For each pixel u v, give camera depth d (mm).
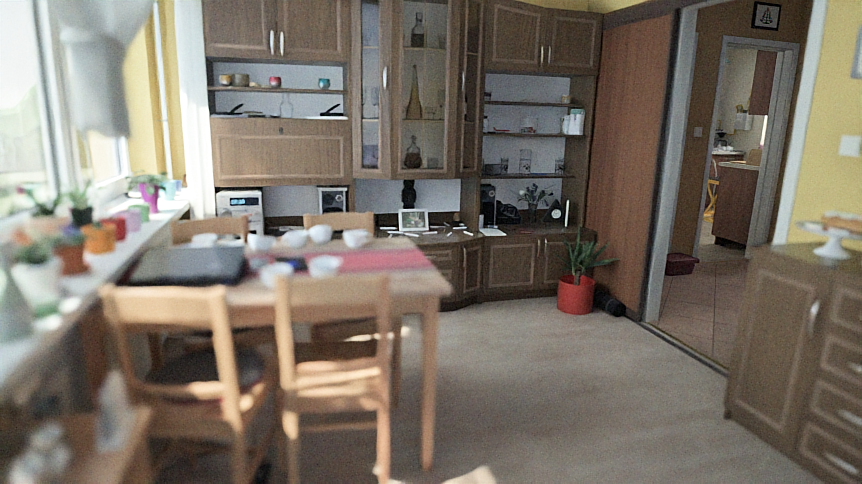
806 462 1932
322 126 3207
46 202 1781
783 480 1883
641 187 3283
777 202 4803
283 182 3223
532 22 3415
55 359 1423
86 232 1661
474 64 3528
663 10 2974
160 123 3274
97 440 1063
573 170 3981
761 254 2036
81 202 2020
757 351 2084
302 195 3620
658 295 3390
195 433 1469
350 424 1837
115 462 998
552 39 3481
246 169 3144
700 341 3109
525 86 3880
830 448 1792
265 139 3133
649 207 3197
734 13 4244
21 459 992
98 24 1226
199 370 1651
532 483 1862
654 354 2924
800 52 4496
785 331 1957
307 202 3641
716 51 4282
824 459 1815
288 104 3452
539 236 3633
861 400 1683
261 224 3207
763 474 1917
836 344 1764
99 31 1240
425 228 3650
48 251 1264
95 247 1675
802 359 1891
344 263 1945
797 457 1969
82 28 1209
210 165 3080
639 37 3228
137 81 2998
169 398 1508
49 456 861
